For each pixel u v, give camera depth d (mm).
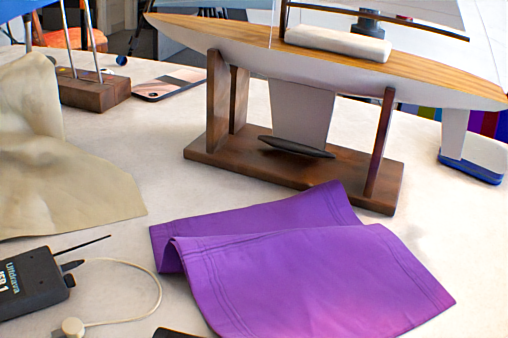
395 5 383
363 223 430
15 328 279
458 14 355
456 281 356
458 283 353
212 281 339
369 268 366
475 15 2840
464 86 368
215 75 455
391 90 369
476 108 364
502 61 2903
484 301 329
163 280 348
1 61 890
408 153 570
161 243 385
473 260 381
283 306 328
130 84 671
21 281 300
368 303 333
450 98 363
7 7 475
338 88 410
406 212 450
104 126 588
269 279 352
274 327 309
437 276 363
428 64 418
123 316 311
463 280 356
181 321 312
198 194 459
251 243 368
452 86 362
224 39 438
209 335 303
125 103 661
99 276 345
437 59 3197
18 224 379
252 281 349
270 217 426
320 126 485
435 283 352
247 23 502
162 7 3061
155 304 325
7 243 364
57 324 293
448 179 516
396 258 378
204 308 322
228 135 551
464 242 406
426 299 335
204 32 452
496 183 505
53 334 278
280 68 422
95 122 598
